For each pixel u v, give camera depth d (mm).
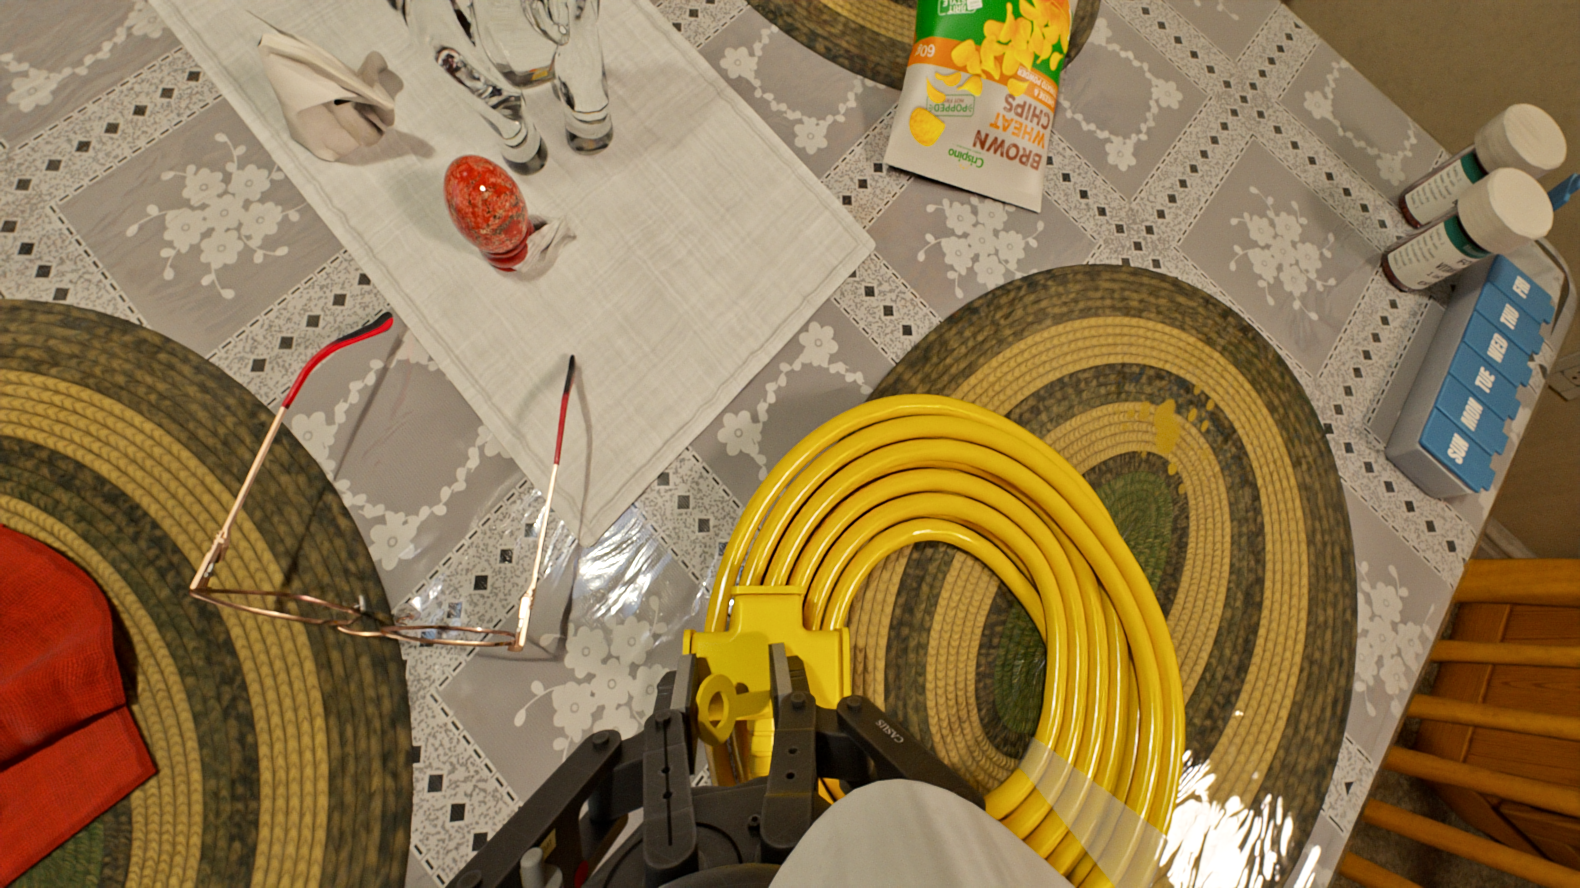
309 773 260
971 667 306
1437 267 382
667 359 329
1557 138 364
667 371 327
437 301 320
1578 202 789
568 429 312
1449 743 1070
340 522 286
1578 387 916
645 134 363
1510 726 439
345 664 271
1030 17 351
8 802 243
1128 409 354
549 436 310
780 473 285
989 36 349
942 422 302
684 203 354
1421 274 391
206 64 339
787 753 157
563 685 283
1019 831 269
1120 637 297
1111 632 299
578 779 159
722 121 372
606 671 287
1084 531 297
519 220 303
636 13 385
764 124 375
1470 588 507
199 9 346
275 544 280
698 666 232
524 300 327
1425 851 1076
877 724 175
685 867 124
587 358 323
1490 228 349
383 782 262
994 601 316
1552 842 955
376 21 359
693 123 369
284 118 322
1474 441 355
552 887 137
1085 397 353
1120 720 287
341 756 263
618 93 368
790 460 287
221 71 339
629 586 298
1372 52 831
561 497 304
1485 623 1143
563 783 158
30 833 242
